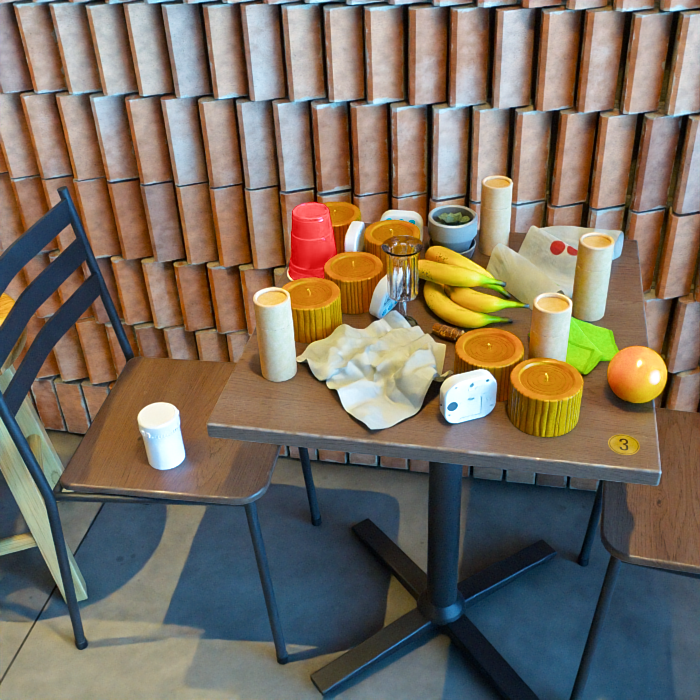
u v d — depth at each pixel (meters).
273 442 1.218
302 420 1.220
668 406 1.909
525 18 1.517
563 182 1.661
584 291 1.356
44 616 1.877
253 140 1.746
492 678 1.679
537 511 2.064
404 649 1.778
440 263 1.393
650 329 1.812
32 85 1.793
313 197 1.812
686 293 1.764
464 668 1.737
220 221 1.862
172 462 1.569
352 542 2.011
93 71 1.743
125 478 1.560
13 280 2.088
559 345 1.209
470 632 1.754
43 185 1.899
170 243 1.935
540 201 1.718
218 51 1.650
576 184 1.672
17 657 1.796
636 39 1.484
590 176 1.702
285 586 1.918
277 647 1.735
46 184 1.894
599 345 1.326
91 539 2.049
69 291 2.063
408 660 1.757
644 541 1.397
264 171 1.789
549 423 1.158
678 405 1.898
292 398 1.260
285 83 1.689
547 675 1.716
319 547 2.003
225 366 1.814
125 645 1.811
